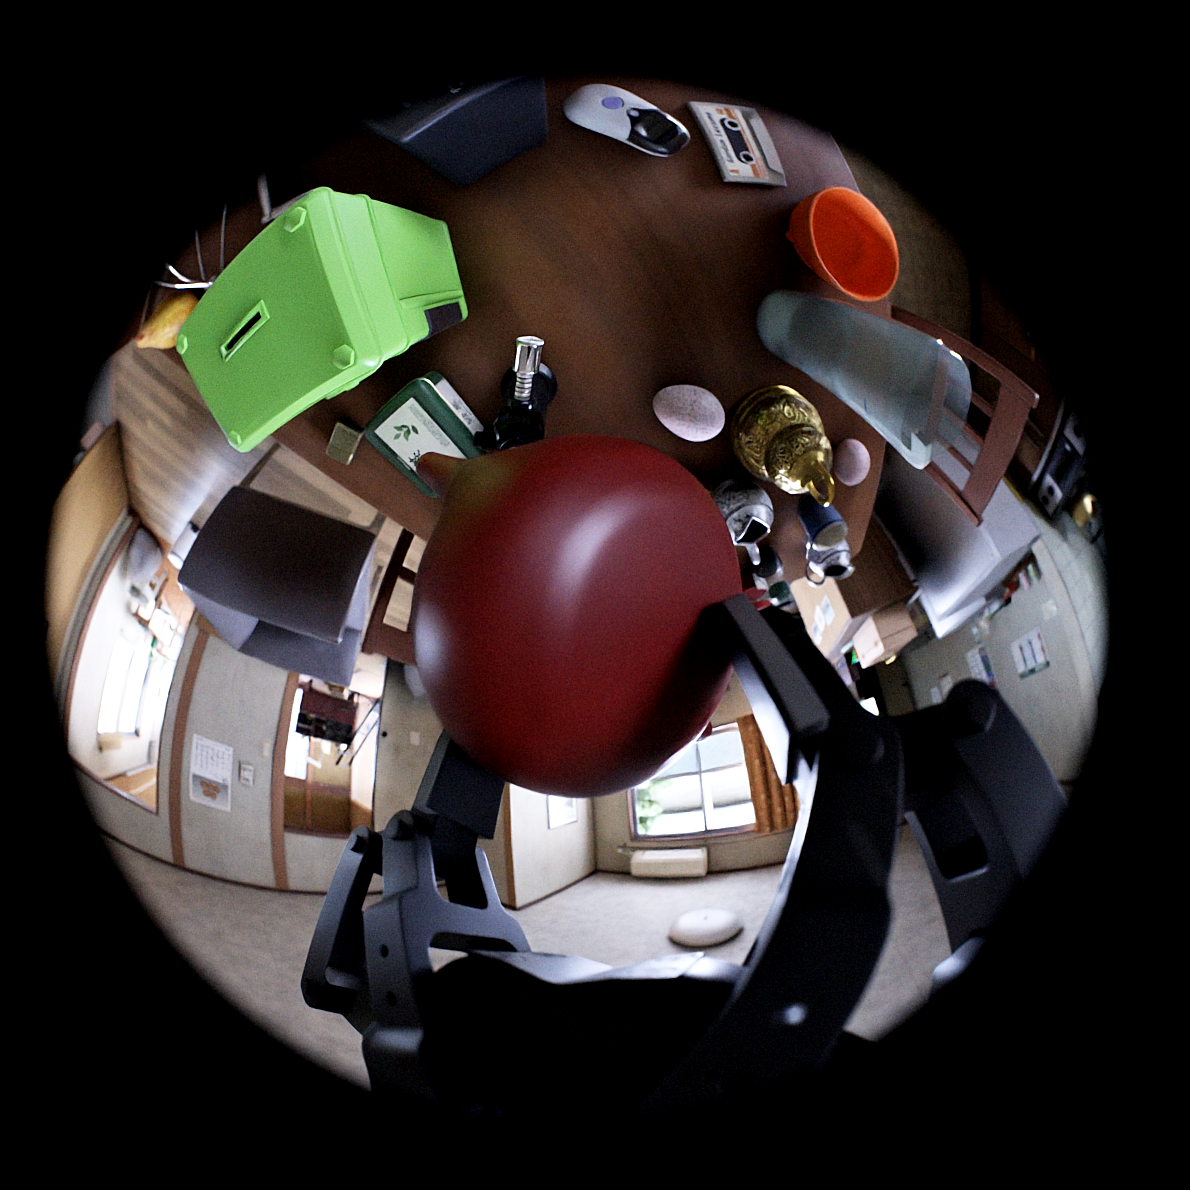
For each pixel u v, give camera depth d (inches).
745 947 29.72
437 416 8.71
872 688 109.62
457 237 4.35
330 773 149.12
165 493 21.38
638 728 2.14
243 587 20.85
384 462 12.13
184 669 32.88
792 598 73.36
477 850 2.25
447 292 5.08
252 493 24.09
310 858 44.83
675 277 6.12
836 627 38.86
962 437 14.89
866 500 14.63
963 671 47.60
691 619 2.39
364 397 9.00
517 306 7.17
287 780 116.89
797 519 16.88
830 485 8.32
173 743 22.24
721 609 2.31
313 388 3.23
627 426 11.98
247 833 31.75
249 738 46.88
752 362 8.72
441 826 2.04
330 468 11.55
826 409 9.83
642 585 2.04
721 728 109.57
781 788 82.32
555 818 98.76
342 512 44.84
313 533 29.53
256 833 34.39
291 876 35.59
